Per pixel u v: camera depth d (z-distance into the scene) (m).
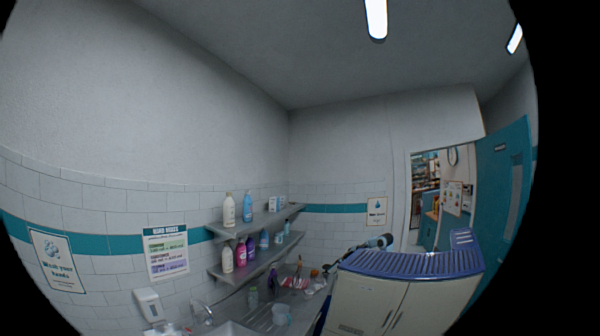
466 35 0.426
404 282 0.293
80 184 0.345
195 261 0.693
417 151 1.168
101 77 0.468
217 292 0.726
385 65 1.046
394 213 1.143
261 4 0.695
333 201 1.514
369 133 1.500
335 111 1.751
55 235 0.166
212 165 0.967
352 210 1.386
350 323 0.345
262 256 0.962
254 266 0.815
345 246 1.298
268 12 0.745
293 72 1.284
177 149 0.782
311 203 1.627
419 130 1.203
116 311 0.196
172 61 0.797
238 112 1.247
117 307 0.218
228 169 1.077
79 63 0.369
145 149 0.634
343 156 1.593
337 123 1.709
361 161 1.481
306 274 1.190
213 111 1.033
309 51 1.030
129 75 0.587
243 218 0.945
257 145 1.405
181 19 0.750
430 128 1.133
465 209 0.790
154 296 0.362
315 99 1.739
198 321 0.496
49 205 0.194
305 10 0.715
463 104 0.900
